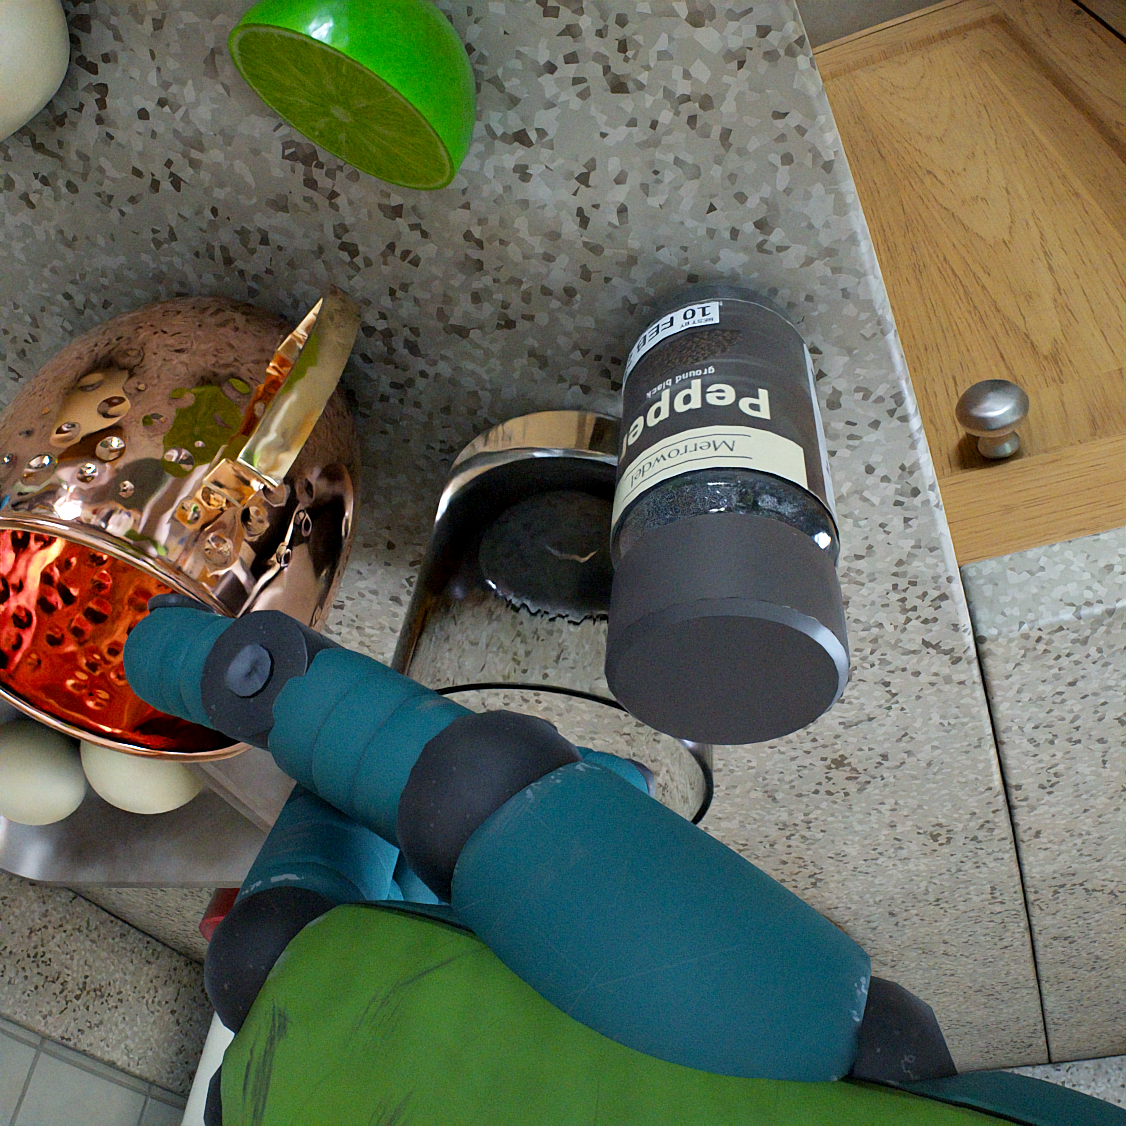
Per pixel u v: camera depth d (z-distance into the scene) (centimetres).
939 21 80.7
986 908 45.9
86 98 20.3
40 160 21.6
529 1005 7.4
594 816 8.6
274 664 11.0
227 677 11.2
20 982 55.6
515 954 7.8
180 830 44.2
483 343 24.3
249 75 17.7
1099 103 58.8
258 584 18.7
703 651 15.6
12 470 17.3
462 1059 7.1
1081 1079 65.3
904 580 28.8
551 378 24.9
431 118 16.1
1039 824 39.0
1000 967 52.1
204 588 17.7
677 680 16.3
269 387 20.5
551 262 22.3
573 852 8.2
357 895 9.9
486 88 19.4
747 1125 6.3
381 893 10.6
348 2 15.1
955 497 41.7
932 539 27.4
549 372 24.7
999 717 33.5
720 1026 6.9
